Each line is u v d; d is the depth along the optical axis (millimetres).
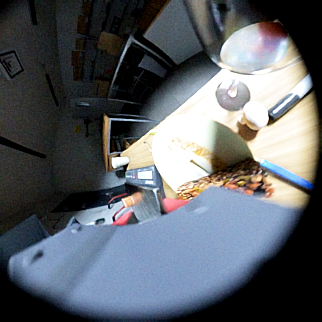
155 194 195
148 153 322
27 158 535
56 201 690
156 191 200
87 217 473
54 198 785
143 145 353
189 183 82
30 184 445
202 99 111
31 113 640
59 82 1441
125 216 51
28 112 558
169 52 509
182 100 842
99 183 1875
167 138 143
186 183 90
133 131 2219
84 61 1359
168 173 139
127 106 2475
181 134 114
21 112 401
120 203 852
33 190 457
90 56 1293
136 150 412
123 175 2317
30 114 618
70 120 2242
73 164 1758
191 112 146
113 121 2560
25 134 533
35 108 730
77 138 2146
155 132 170
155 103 1349
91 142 2332
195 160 89
